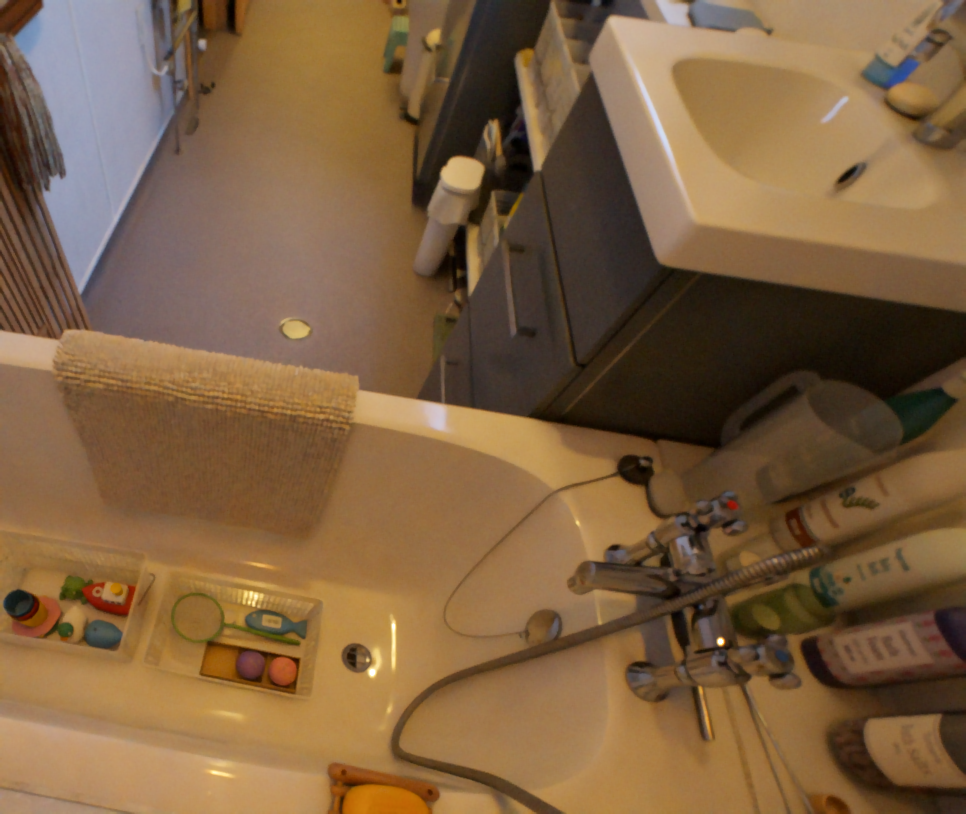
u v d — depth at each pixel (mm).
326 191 1930
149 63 1649
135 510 939
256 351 1516
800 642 529
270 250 1745
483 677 711
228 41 2508
